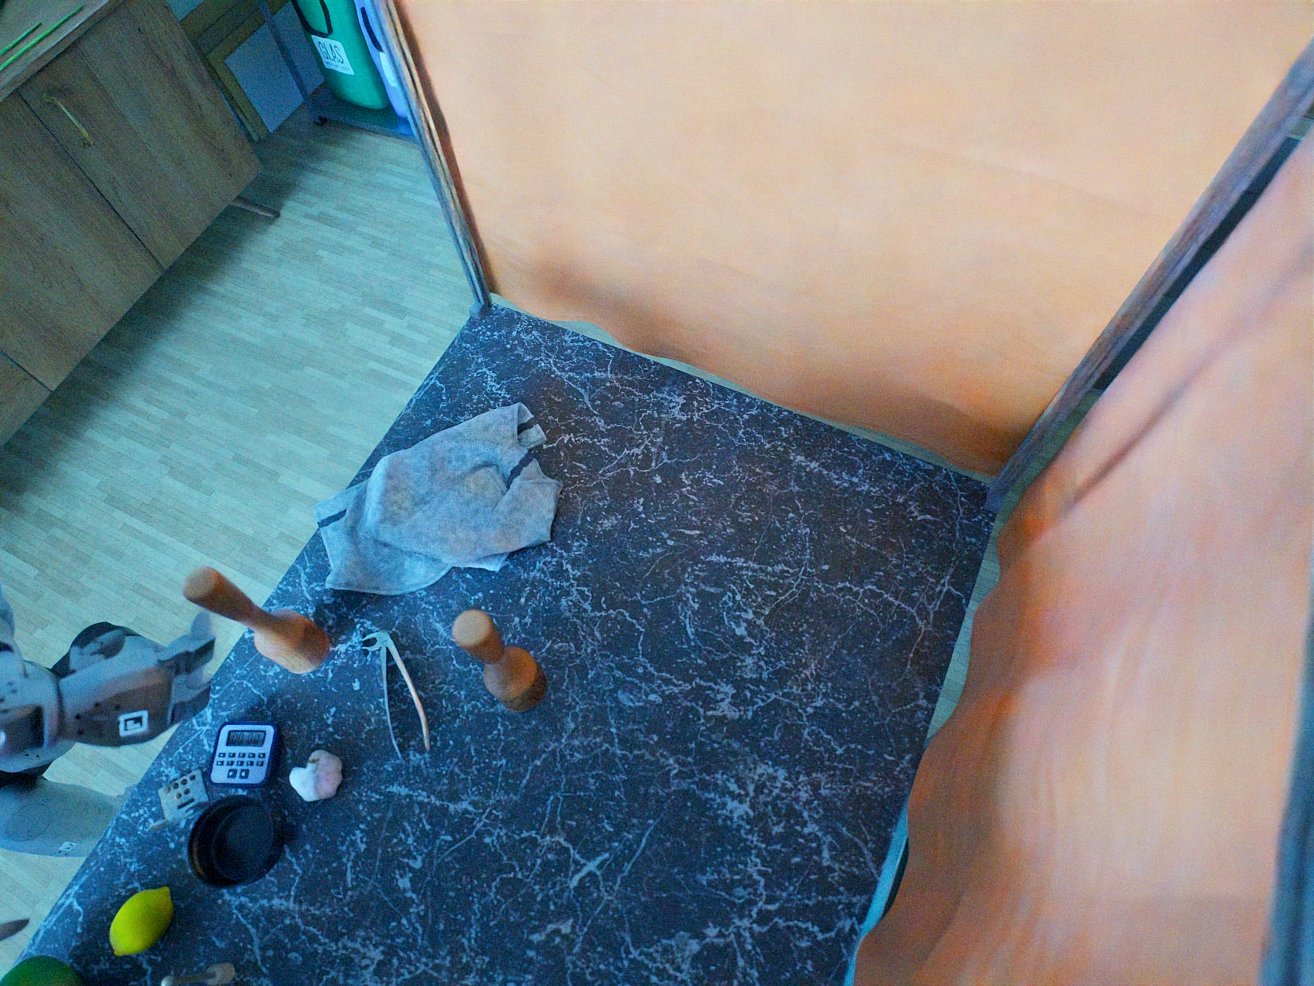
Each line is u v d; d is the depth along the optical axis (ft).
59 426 7.059
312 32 7.753
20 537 6.549
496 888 2.814
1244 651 1.164
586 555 3.395
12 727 1.938
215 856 2.878
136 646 3.682
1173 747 1.272
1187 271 5.191
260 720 3.125
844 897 2.754
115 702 2.116
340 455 6.783
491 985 2.674
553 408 3.747
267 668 3.222
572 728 3.064
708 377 6.991
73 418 7.093
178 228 6.937
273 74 8.573
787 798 2.914
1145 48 1.808
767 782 2.943
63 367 6.424
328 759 2.942
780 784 2.937
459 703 3.126
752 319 3.302
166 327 7.539
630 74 2.516
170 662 2.228
